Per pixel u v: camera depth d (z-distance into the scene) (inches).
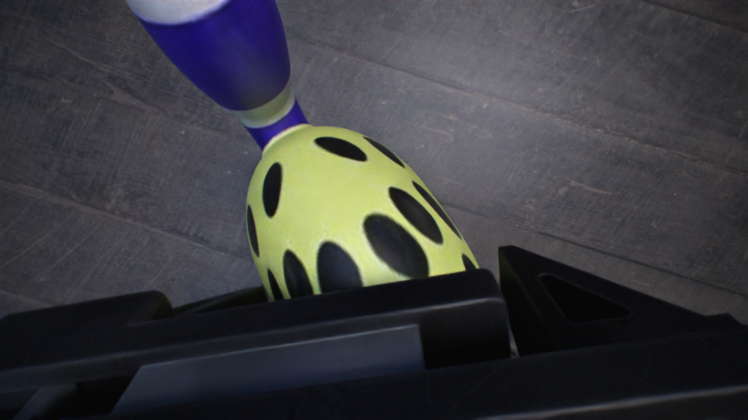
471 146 11.65
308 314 2.21
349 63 11.55
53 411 2.29
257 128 4.95
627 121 11.31
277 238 3.95
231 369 2.08
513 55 11.26
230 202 12.28
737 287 11.73
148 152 12.23
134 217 12.53
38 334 2.56
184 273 12.67
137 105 12.06
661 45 11.00
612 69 11.16
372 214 3.64
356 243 3.51
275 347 2.17
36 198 12.63
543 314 3.23
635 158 11.43
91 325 2.53
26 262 12.94
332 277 3.51
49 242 12.80
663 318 2.95
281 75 3.88
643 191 11.53
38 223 12.74
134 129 12.16
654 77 11.12
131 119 12.13
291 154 4.31
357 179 3.88
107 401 2.48
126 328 2.43
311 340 2.16
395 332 2.09
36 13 11.88
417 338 2.02
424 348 2.19
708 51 10.95
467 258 4.12
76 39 11.91
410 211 3.83
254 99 3.87
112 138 12.24
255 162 12.08
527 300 3.47
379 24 11.36
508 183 11.72
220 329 2.24
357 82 11.60
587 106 11.32
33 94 12.21
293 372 1.98
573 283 3.52
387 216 3.67
